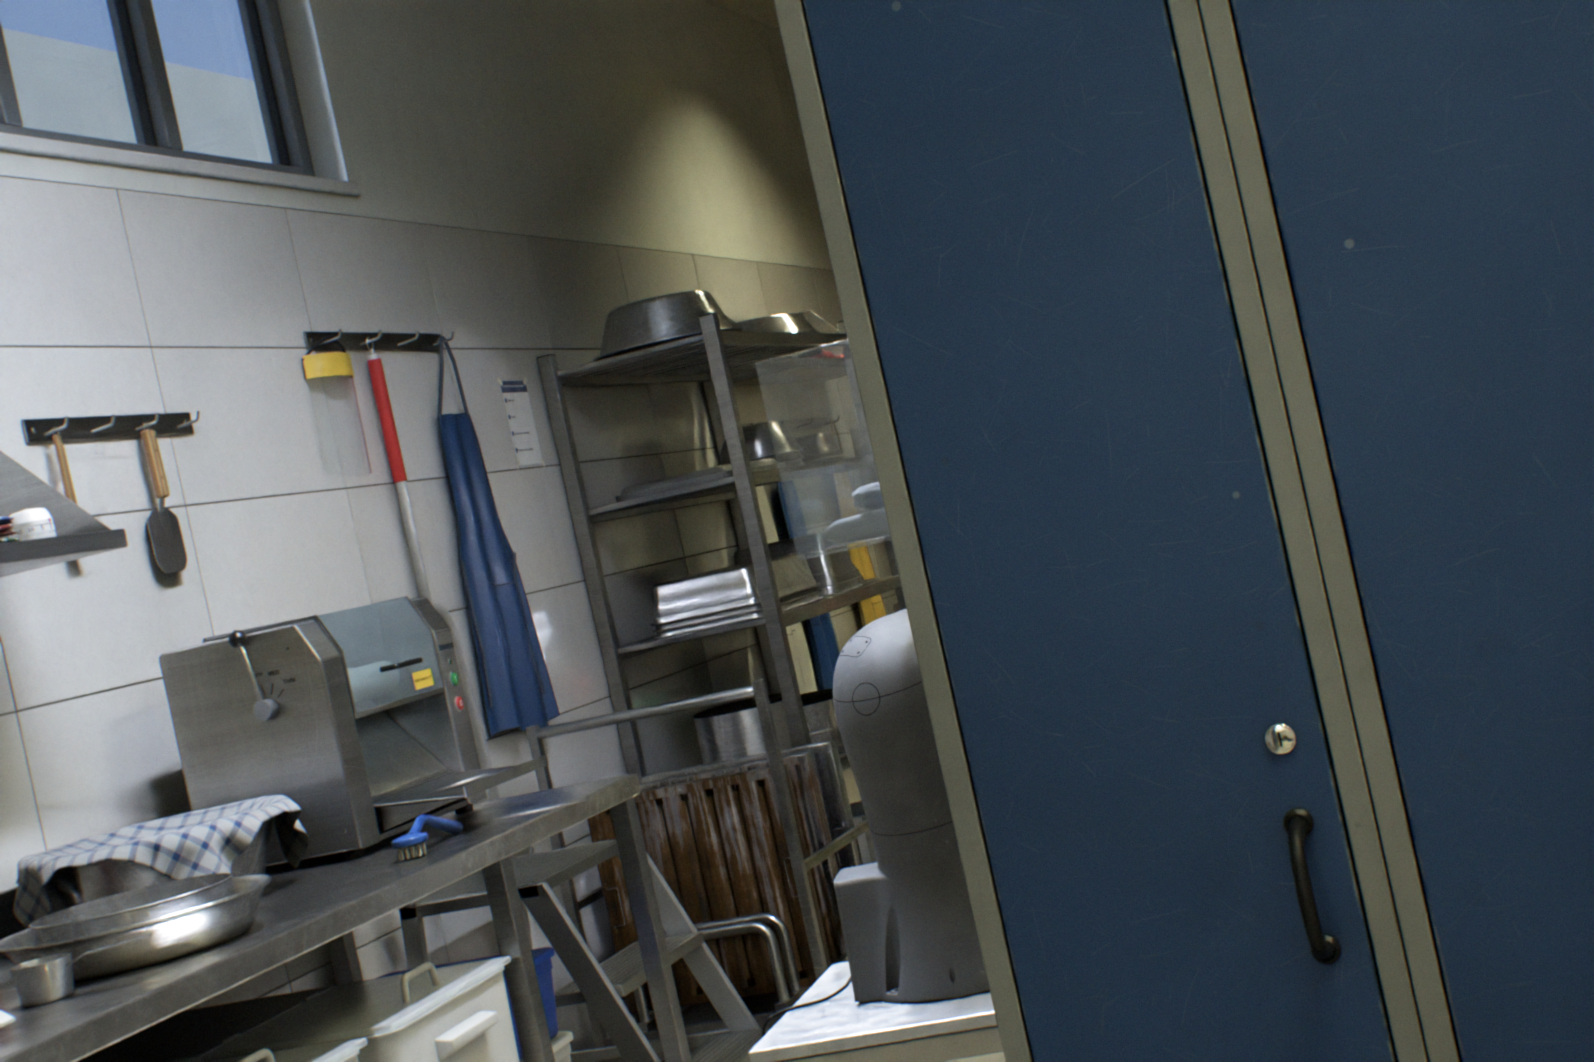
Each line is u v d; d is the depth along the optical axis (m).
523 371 5.844
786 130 8.363
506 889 3.733
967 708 1.699
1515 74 1.552
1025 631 1.681
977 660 1.694
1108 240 1.643
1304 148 1.597
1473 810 1.593
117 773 3.972
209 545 4.374
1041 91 1.651
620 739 5.926
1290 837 1.602
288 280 4.849
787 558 6.177
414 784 4.064
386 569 4.986
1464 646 1.587
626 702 5.917
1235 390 1.623
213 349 4.525
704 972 4.915
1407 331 1.584
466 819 4.094
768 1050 2.670
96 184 4.269
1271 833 1.636
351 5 5.370
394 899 3.379
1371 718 1.610
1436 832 1.601
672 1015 4.233
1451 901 1.601
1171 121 1.624
